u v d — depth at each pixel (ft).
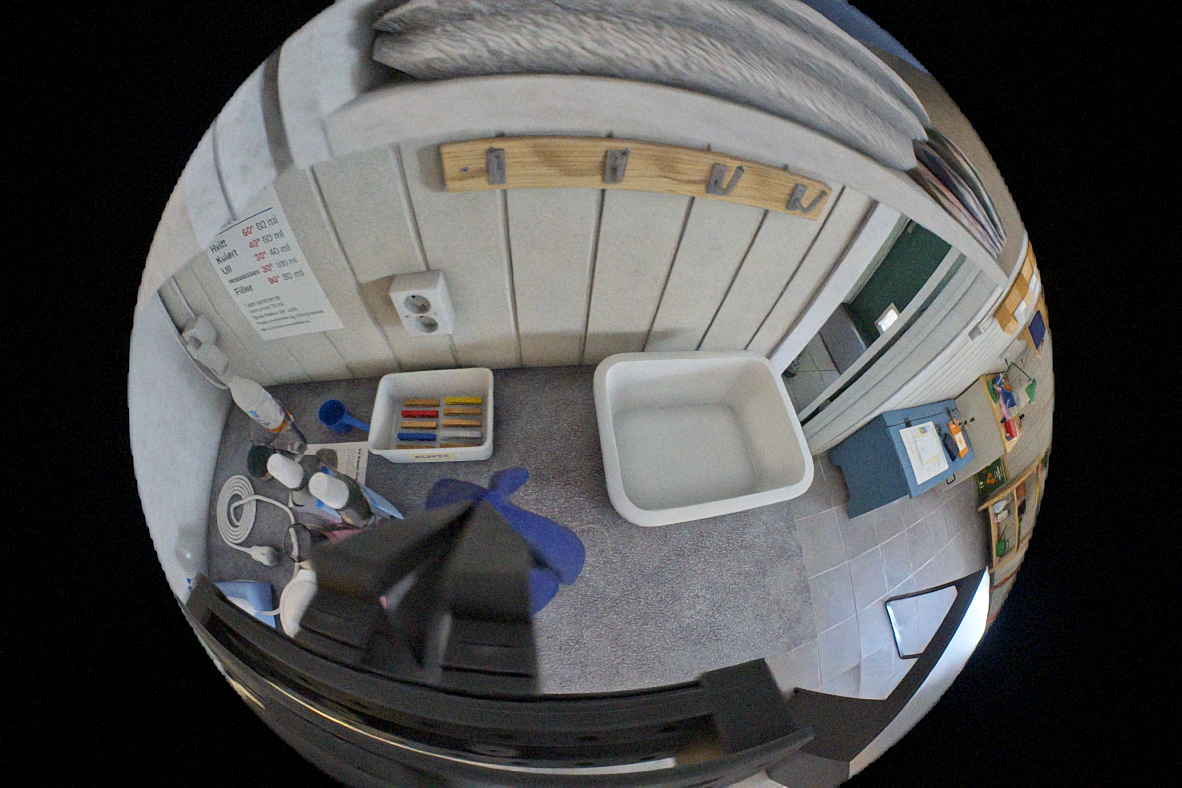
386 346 1.810
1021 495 2.937
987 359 3.245
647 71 0.228
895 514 4.783
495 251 1.406
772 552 1.683
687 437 2.008
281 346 1.602
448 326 1.585
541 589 0.761
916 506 4.872
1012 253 0.350
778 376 1.836
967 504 4.875
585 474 1.850
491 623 0.199
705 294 1.787
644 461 1.906
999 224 0.277
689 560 1.646
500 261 1.457
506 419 1.974
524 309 1.741
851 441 4.807
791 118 0.272
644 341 2.118
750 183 1.150
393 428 1.850
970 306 2.112
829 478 5.120
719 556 1.664
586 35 0.194
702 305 1.862
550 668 1.310
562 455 1.895
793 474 1.615
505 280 1.558
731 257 1.568
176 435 1.054
